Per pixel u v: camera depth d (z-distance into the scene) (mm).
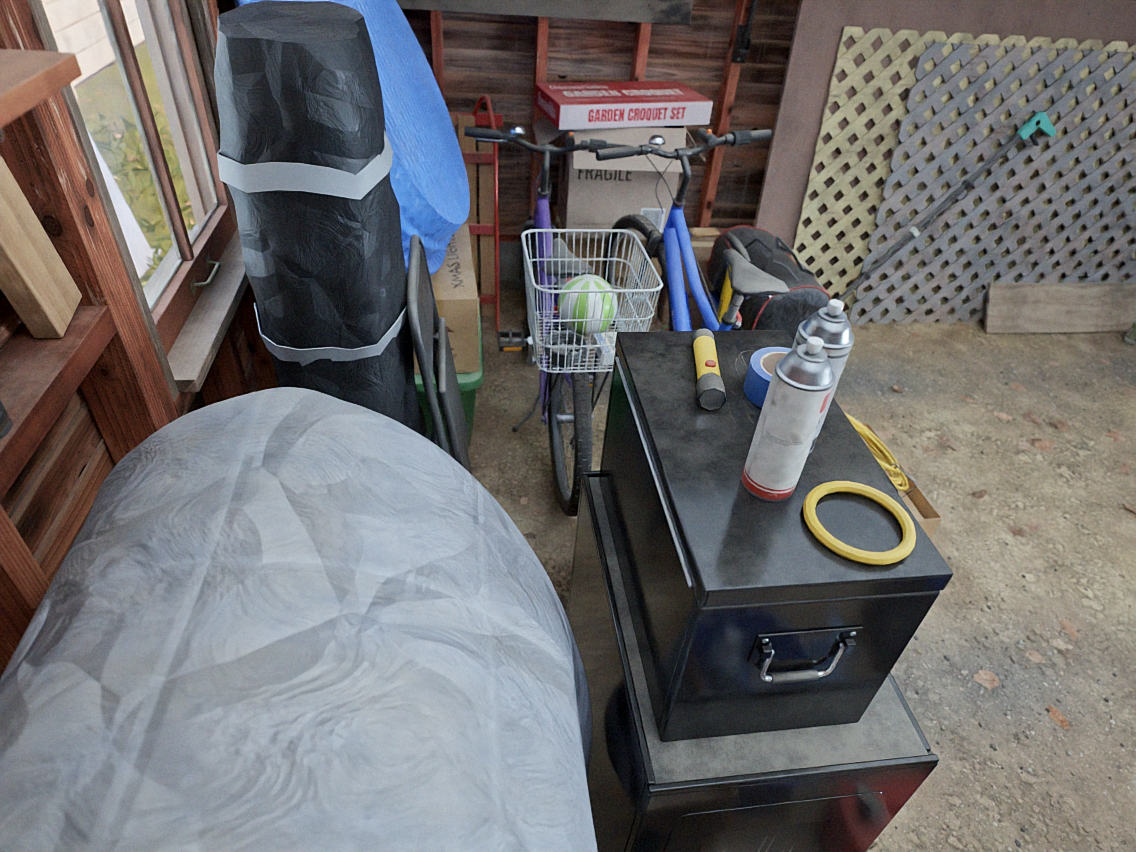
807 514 832
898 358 3204
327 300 1331
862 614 820
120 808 462
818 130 2960
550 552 2170
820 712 962
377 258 1324
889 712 1016
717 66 3001
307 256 1264
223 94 1127
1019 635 2059
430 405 1588
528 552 891
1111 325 3524
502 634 732
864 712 981
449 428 1704
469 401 2343
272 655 560
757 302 2568
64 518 1056
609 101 2596
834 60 2814
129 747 493
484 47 2840
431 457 841
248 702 527
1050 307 3458
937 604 2123
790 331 2598
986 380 3115
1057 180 3220
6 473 785
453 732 589
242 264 1575
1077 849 1606
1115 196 3266
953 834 1611
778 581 766
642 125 2666
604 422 2688
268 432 757
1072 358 3315
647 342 1127
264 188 1178
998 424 2862
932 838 1600
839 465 925
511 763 626
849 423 998
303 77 1094
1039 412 2950
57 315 936
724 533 816
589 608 1316
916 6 2746
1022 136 3008
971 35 2829
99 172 1000
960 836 1608
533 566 875
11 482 793
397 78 1930
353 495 717
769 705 930
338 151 1168
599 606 1212
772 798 964
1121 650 2045
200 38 1466
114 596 601
